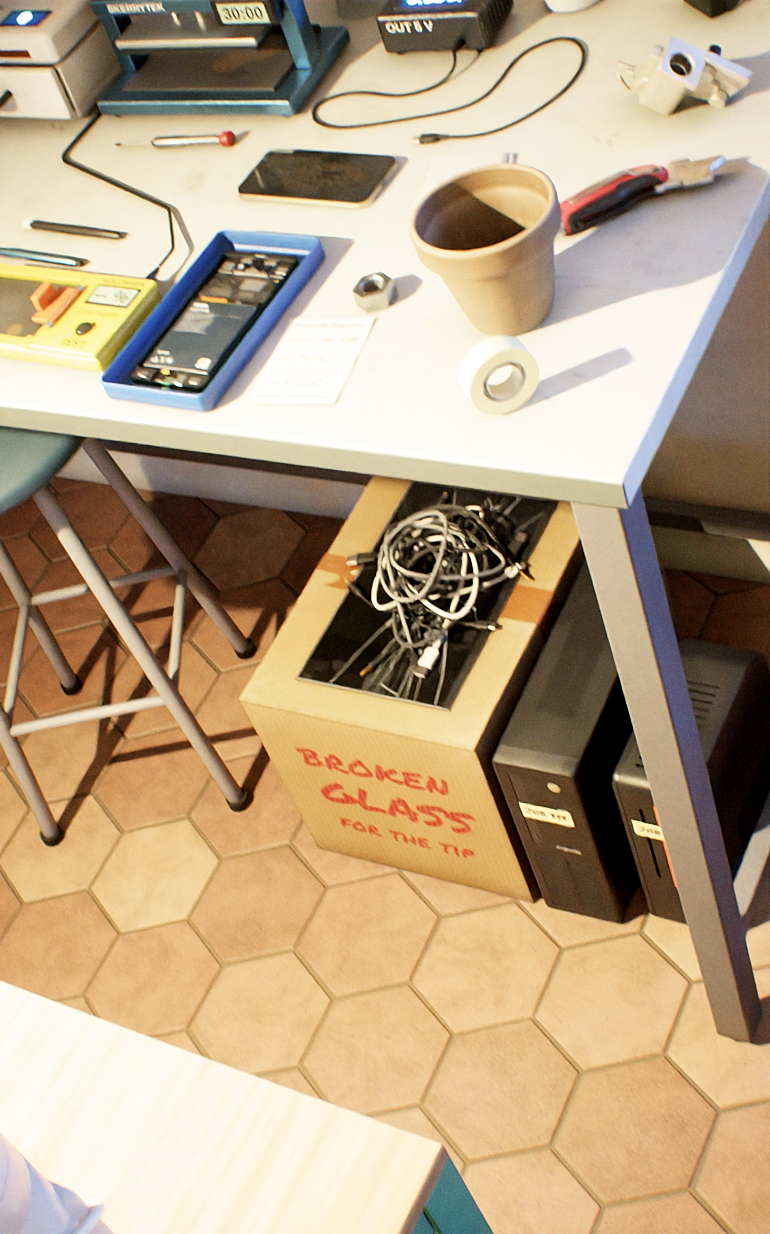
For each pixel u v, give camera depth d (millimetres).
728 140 1438
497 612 1958
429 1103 1920
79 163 1705
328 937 2103
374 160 1546
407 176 1529
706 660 1870
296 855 2200
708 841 1594
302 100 1647
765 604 2261
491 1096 1905
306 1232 1027
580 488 1229
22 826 2356
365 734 1919
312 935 2111
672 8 1600
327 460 1331
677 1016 1911
